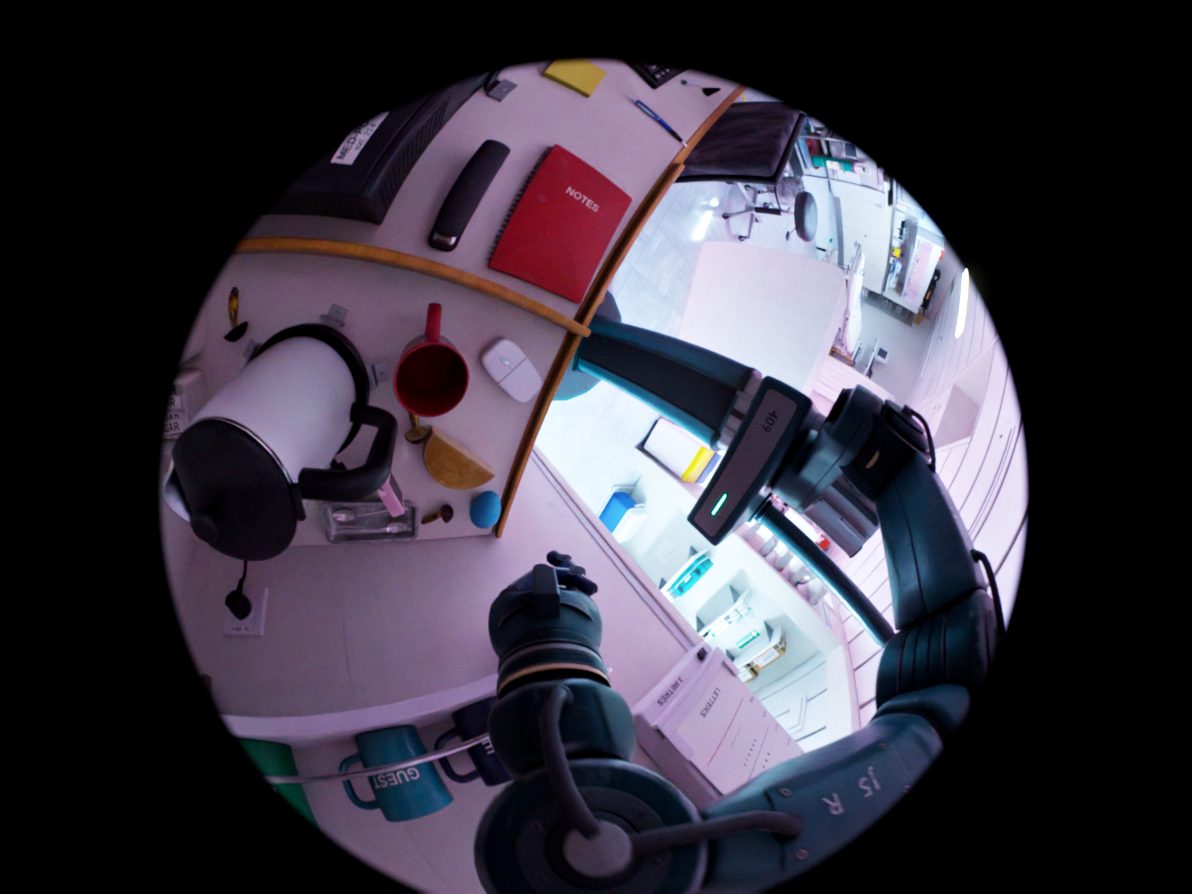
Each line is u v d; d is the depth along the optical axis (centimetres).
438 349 25.1
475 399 33.3
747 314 97.5
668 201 69.4
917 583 7.0
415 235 13.9
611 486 209.7
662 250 91.3
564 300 30.4
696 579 164.0
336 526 28.0
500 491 47.9
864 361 245.7
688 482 176.8
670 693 32.8
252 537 6.5
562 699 6.6
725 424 51.8
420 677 23.9
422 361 24.8
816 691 77.9
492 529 53.3
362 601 26.8
